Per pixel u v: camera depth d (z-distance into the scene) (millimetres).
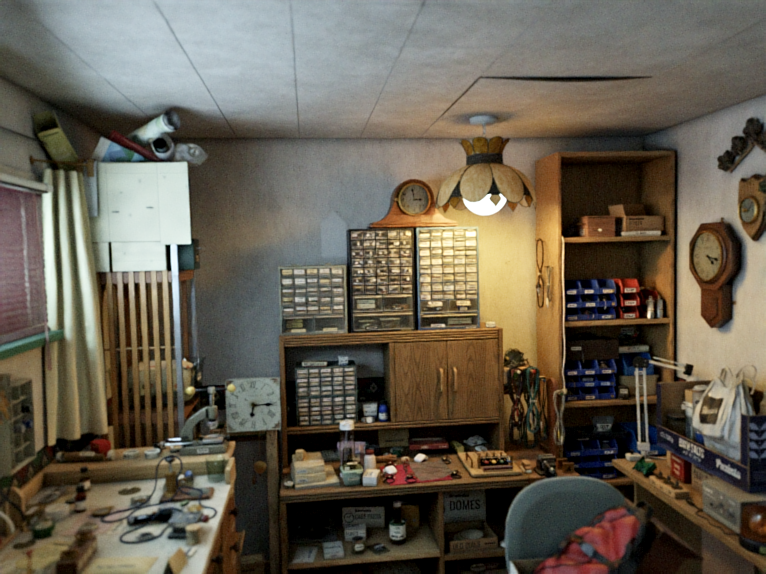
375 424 3077
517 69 2084
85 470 2153
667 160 3185
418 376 3090
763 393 2570
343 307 3146
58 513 1919
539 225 3336
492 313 3428
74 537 1814
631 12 1609
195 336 2940
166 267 2527
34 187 2100
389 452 3228
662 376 3288
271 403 2824
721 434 2371
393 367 3074
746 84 2394
